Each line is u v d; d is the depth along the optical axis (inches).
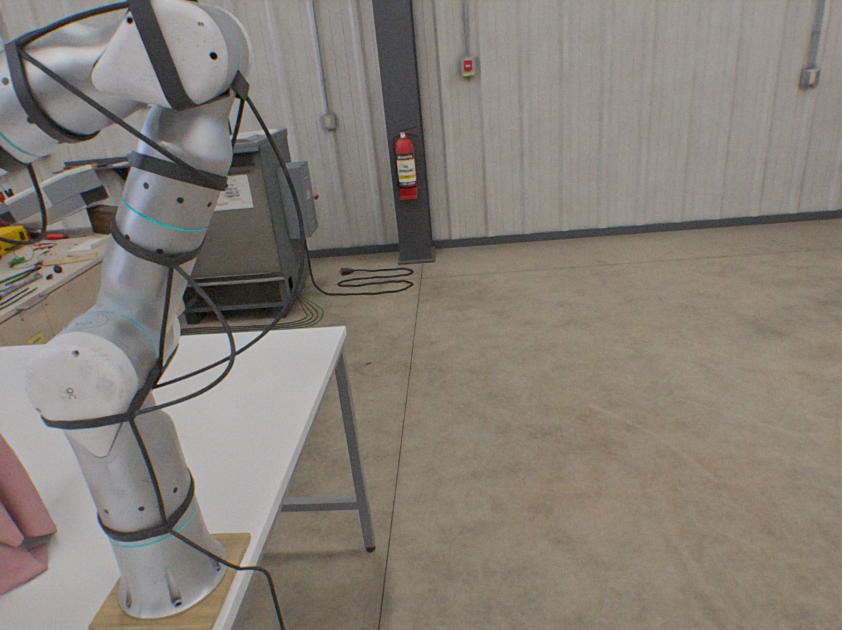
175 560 33.24
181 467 32.99
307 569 79.43
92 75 23.20
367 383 123.33
